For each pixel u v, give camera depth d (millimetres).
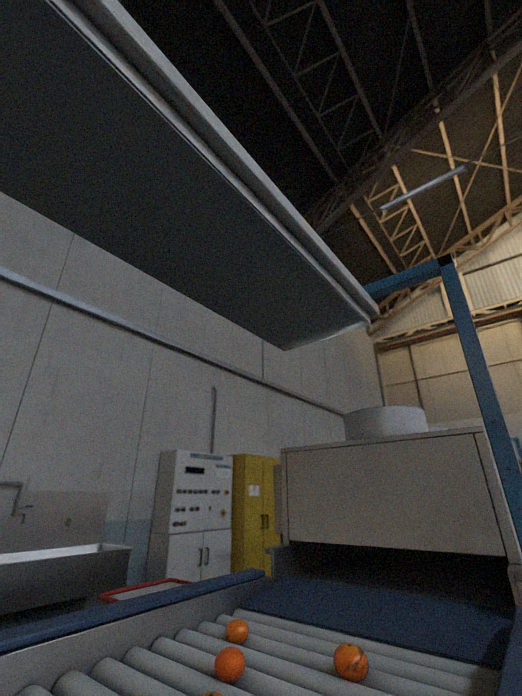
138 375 3689
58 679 613
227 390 4803
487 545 895
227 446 4501
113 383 3427
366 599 931
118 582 2453
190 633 796
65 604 2611
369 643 736
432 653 707
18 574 2017
